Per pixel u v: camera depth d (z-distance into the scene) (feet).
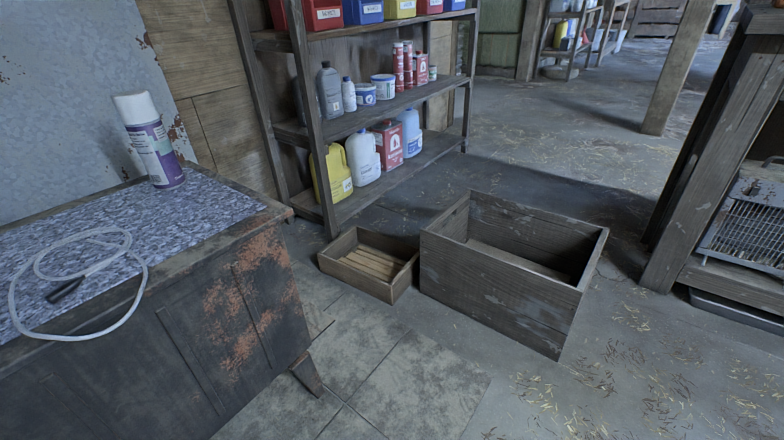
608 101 10.500
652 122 8.001
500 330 3.710
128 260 1.823
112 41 3.285
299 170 5.616
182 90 3.954
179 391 2.041
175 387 2.011
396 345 3.674
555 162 7.165
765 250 3.564
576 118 9.370
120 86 3.434
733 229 3.645
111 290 1.650
